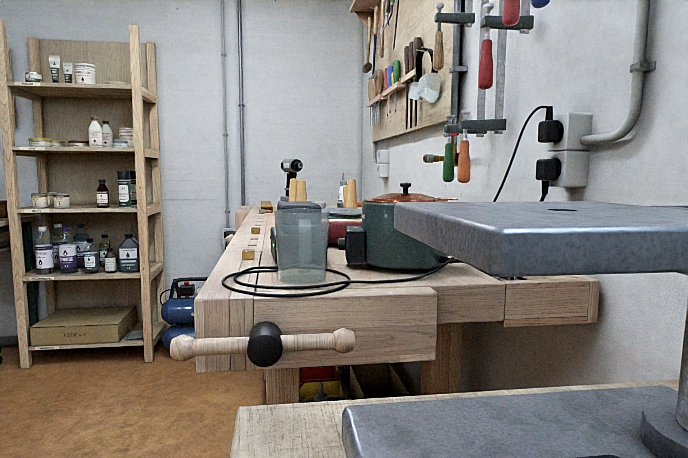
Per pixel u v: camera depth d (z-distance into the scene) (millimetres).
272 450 357
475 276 821
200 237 2945
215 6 2794
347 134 2995
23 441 1854
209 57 2824
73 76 2728
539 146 998
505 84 1140
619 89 765
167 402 2173
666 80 673
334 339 656
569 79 894
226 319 676
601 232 190
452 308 765
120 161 2820
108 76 2754
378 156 2352
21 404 2147
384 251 834
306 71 2913
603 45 801
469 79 1349
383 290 725
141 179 2500
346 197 1889
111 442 1851
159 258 2888
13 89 2416
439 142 1600
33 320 2800
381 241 836
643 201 718
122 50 2747
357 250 865
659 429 306
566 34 901
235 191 2941
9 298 2832
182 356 623
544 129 848
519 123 1078
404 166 2034
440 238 243
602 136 776
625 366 759
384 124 2263
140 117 2462
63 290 2864
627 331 754
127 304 2927
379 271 858
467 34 1359
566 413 359
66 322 2596
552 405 371
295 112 2933
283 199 1968
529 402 376
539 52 993
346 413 360
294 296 683
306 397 1573
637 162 729
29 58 2655
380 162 2305
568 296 792
